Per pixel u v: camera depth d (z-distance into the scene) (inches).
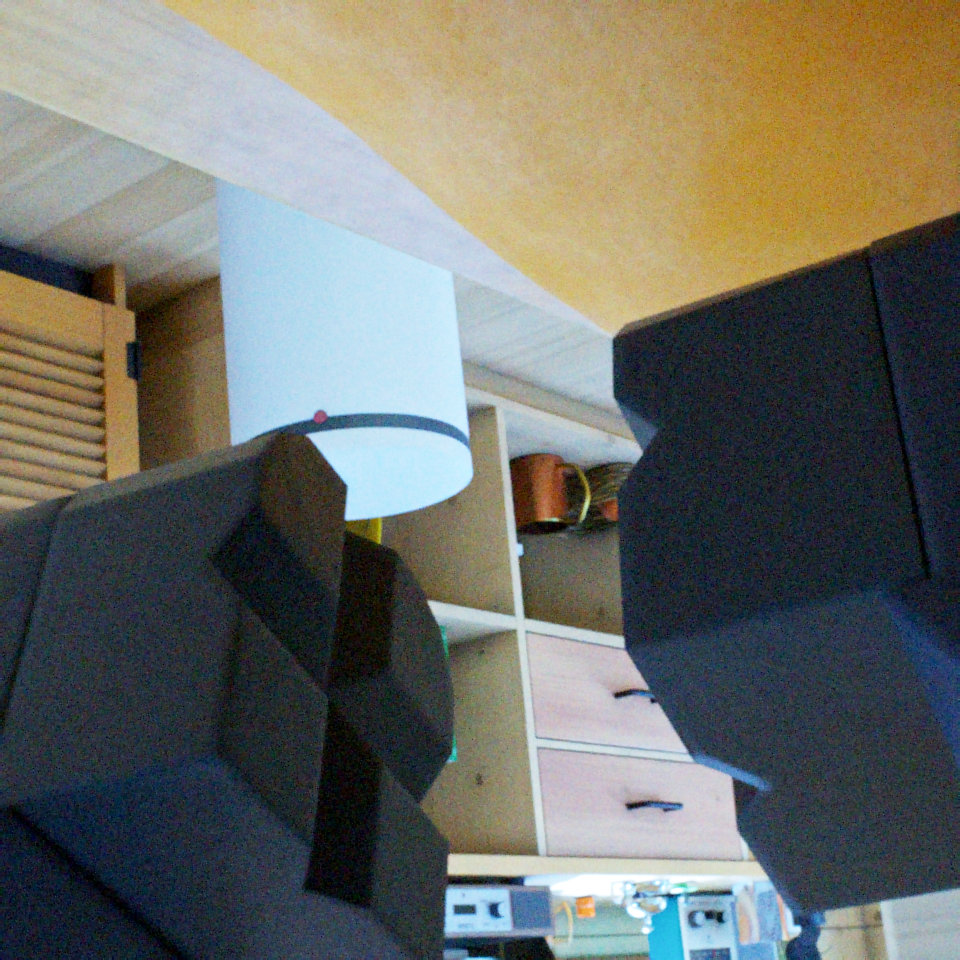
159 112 8.03
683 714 2.21
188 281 94.24
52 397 85.23
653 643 2.11
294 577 2.67
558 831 100.90
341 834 2.63
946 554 1.99
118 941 2.55
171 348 94.62
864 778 2.30
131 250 90.04
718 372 2.35
